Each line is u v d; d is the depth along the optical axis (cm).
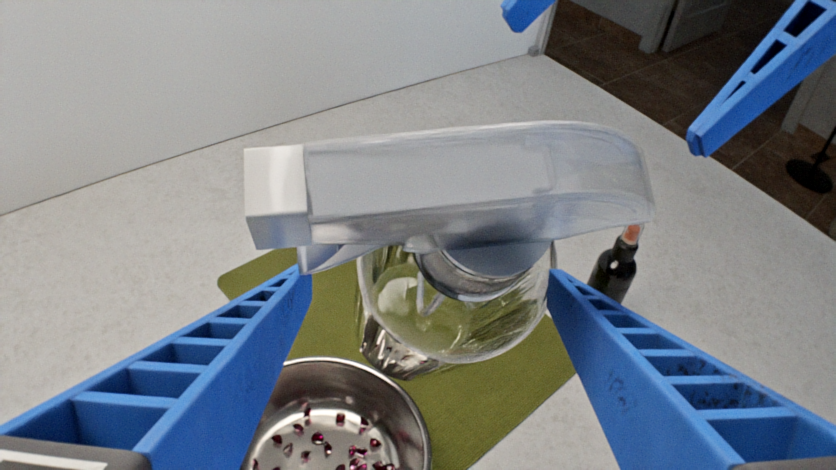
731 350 80.3
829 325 86.1
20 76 72.7
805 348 82.0
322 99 109.0
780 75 14.1
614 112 124.5
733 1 483.0
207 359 11.3
